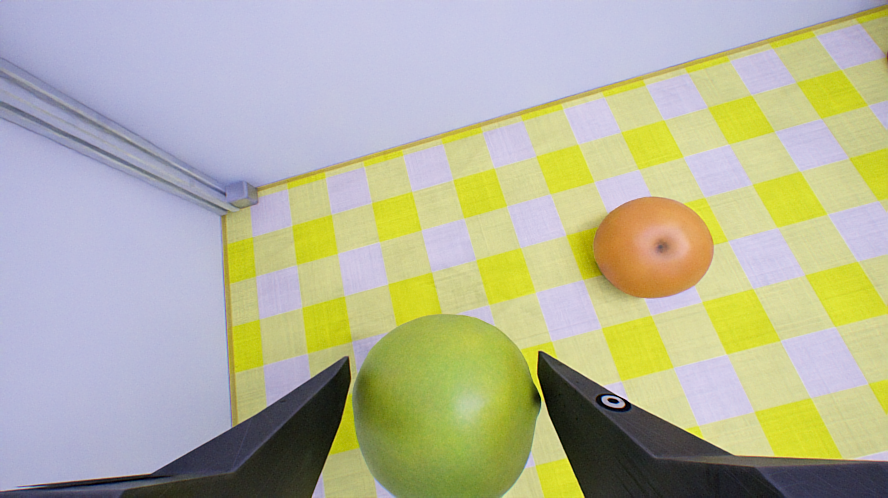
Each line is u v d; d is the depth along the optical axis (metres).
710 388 0.226
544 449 0.228
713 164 0.267
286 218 0.298
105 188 0.209
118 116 0.204
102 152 0.206
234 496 0.062
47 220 0.175
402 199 0.290
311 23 0.180
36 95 0.172
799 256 0.242
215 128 0.232
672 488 0.059
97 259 0.193
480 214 0.278
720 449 0.065
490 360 0.104
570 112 0.294
